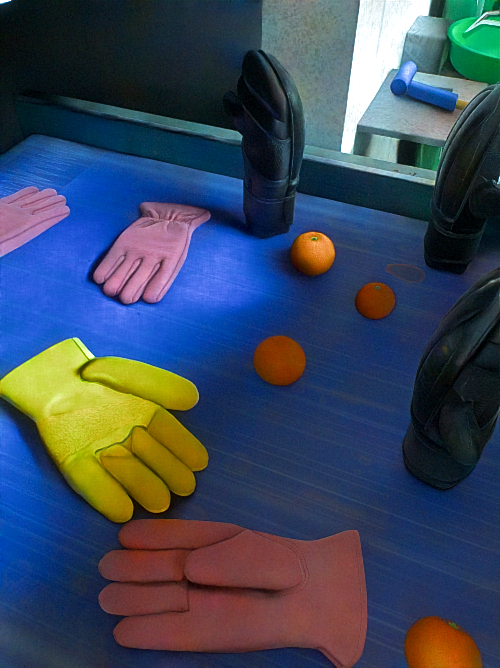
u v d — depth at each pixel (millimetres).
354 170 930
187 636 469
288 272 839
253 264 851
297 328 757
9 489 589
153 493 548
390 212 953
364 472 606
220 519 568
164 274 805
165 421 602
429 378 482
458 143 707
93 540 552
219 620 476
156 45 1065
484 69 1227
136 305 786
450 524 566
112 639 491
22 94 1121
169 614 483
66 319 766
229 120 1107
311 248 793
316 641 460
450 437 444
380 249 879
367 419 655
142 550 526
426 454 554
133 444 587
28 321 763
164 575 507
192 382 691
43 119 1112
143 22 1046
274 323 764
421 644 446
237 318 770
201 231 909
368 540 554
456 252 799
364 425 649
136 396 635
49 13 1108
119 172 1034
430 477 569
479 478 603
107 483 556
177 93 1113
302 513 573
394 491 591
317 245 795
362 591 483
